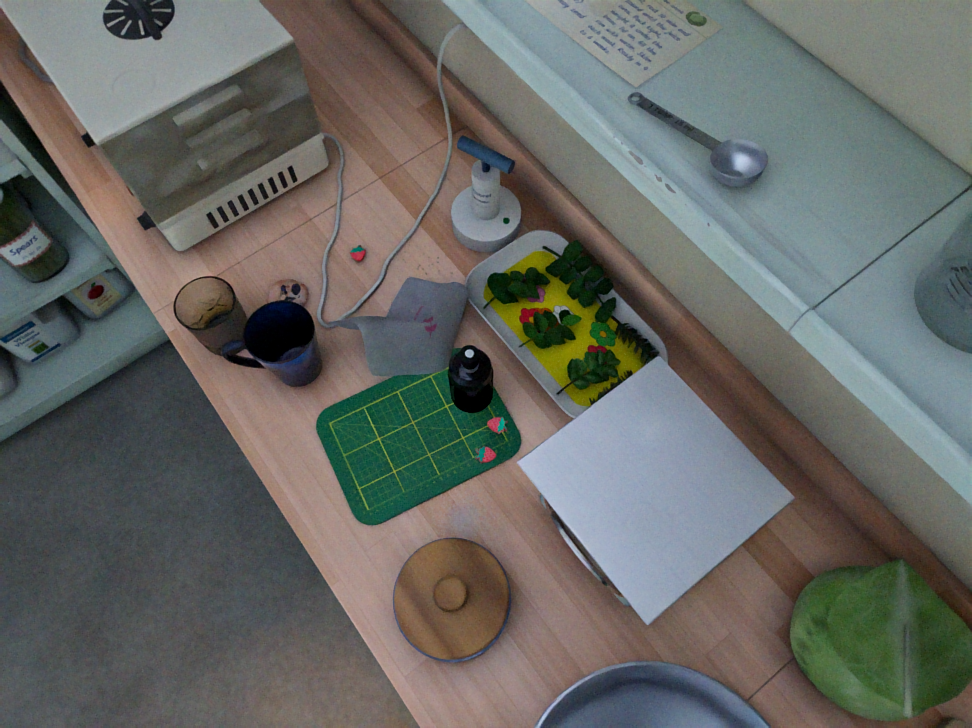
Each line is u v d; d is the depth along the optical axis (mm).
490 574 805
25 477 1857
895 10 511
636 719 808
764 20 599
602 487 735
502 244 1067
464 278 1059
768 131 553
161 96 870
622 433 758
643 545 711
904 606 727
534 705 828
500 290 1020
